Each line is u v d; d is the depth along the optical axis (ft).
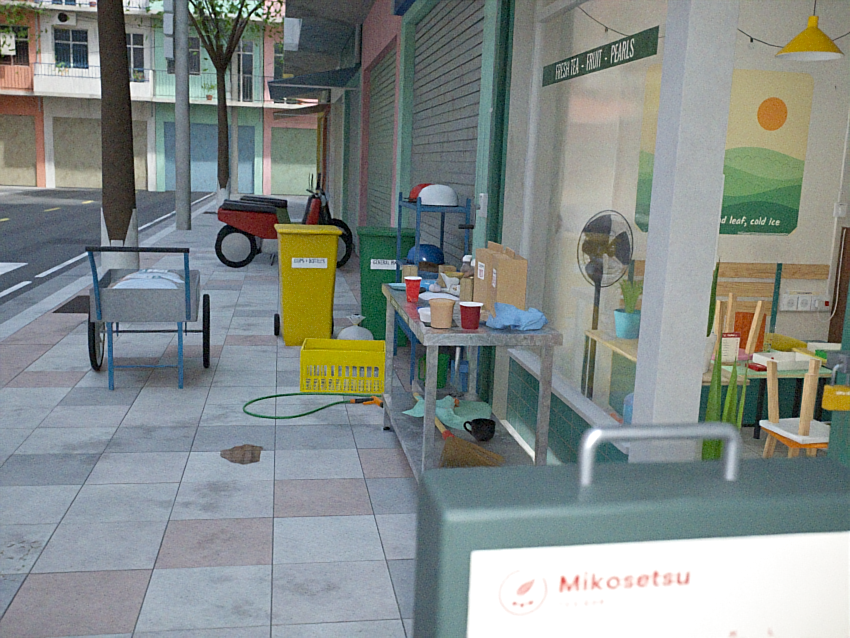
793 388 15.662
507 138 14.705
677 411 9.516
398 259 19.998
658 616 2.695
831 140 16.380
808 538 2.755
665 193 9.228
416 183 26.597
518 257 11.513
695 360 9.438
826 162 16.445
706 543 2.681
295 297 20.812
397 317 20.139
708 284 9.299
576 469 2.892
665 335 9.325
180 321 16.452
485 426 12.124
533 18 14.384
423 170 25.591
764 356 13.756
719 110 8.960
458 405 13.665
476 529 2.516
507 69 14.467
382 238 20.856
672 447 9.587
